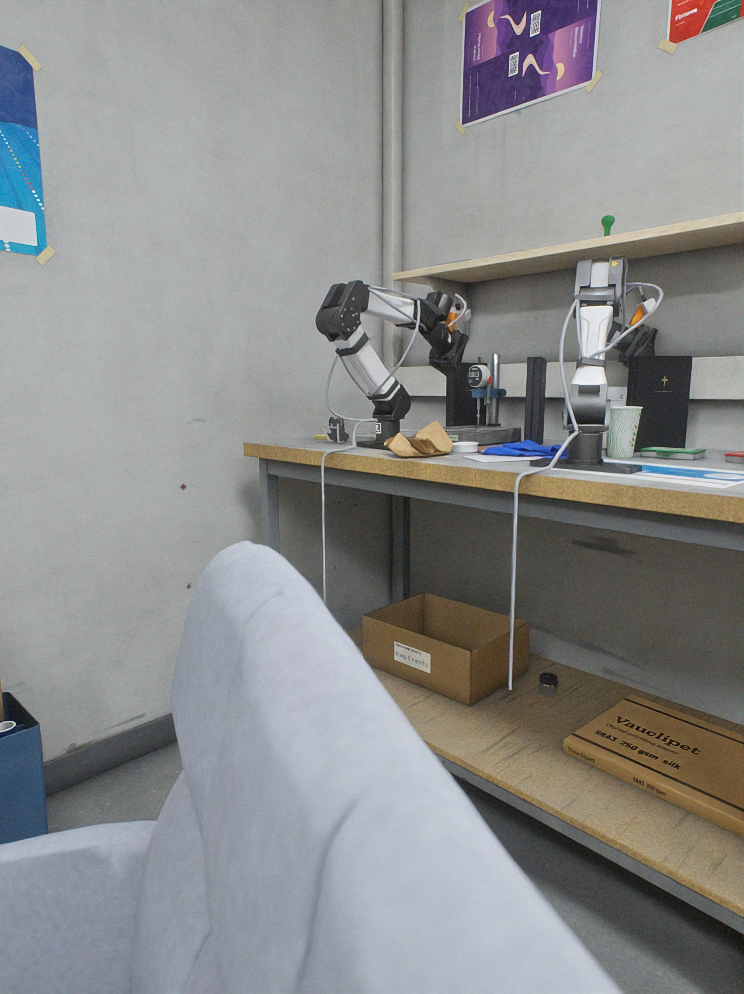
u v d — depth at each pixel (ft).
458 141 6.804
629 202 5.647
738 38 4.966
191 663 1.865
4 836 4.469
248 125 6.154
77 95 5.115
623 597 6.115
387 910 0.752
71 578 5.497
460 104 6.728
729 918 3.541
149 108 5.503
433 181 7.091
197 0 5.691
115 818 5.272
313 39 6.548
